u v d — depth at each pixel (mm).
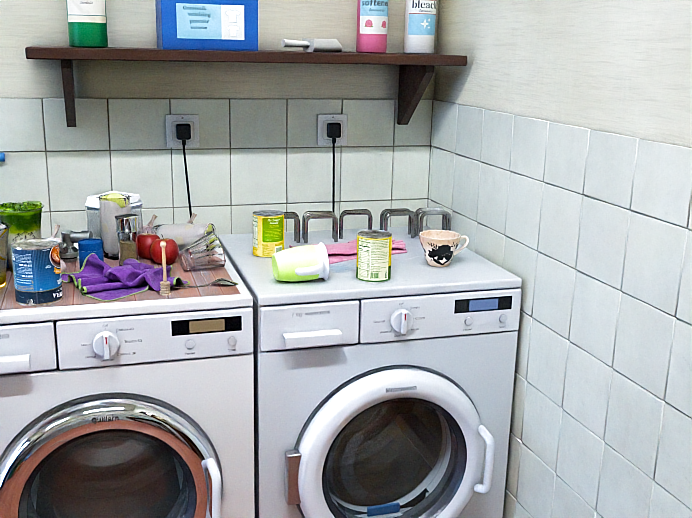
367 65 2242
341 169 2290
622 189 1509
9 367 1536
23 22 1968
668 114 1386
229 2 1893
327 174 2282
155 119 2109
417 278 1829
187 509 1724
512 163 1898
